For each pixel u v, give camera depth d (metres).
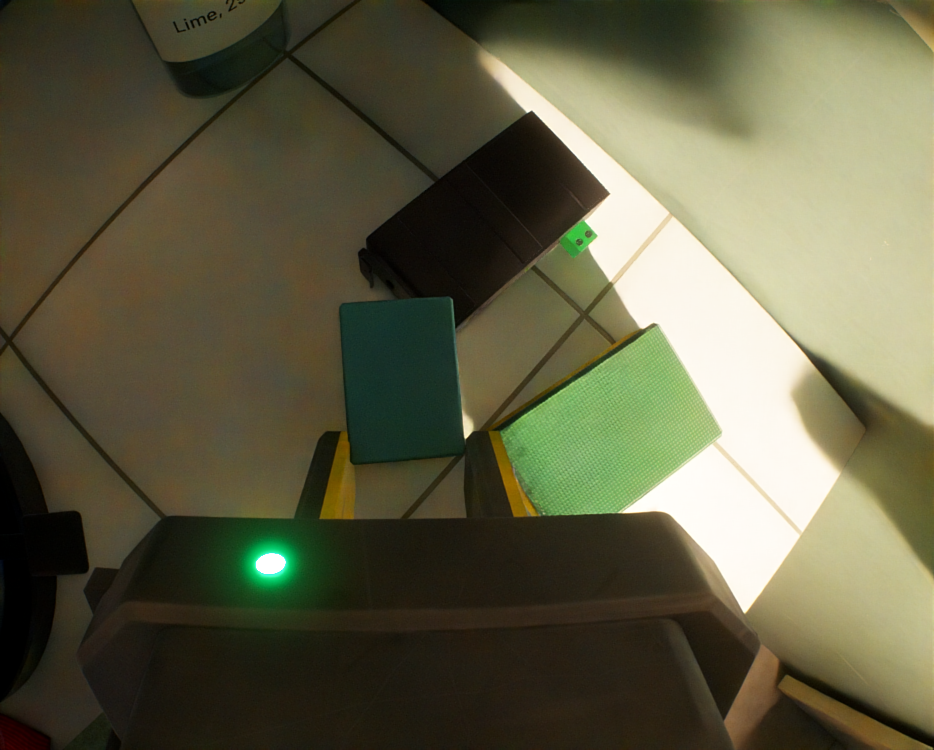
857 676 0.784
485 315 0.290
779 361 0.312
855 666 0.750
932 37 0.131
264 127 0.283
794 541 0.305
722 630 0.094
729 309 0.310
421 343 0.164
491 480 0.143
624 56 0.247
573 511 0.257
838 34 0.160
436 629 0.087
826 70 0.176
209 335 0.271
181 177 0.275
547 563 0.098
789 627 0.869
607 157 0.307
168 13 0.203
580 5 0.238
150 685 0.073
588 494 0.258
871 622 0.567
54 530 0.215
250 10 0.231
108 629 0.083
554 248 0.298
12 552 0.212
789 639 0.936
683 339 0.304
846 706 0.937
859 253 0.234
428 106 0.296
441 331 0.165
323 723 0.071
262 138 0.282
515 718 0.074
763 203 0.259
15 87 0.264
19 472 0.236
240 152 0.280
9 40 0.264
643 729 0.072
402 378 0.163
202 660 0.078
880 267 0.230
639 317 0.302
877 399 0.300
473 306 0.257
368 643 0.084
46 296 0.260
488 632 0.087
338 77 0.290
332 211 0.284
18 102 0.263
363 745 0.069
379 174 0.289
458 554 0.099
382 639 0.085
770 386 0.310
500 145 0.267
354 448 0.159
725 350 0.307
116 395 0.262
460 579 0.094
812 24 0.165
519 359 0.291
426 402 0.163
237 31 0.238
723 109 0.231
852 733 0.920
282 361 0.275
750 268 0.305
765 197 0.255
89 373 0.261
